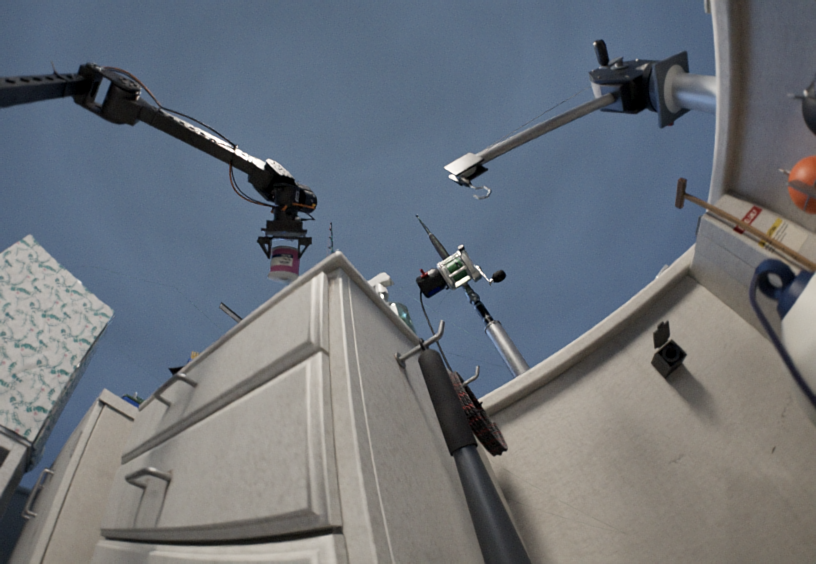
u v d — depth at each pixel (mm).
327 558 107
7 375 409
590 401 453
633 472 325
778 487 149
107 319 984
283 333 282
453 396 279
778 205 250
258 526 137
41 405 497
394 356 354
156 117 380
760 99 197
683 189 390
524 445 467
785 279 122
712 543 170
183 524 155
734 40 174
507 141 565
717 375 324
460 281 930
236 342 335
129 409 447
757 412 237
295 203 587
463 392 385
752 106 218
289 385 218
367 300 387
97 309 948
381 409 235
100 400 392
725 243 332
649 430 353
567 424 450
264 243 584
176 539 152
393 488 172
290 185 578
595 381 472
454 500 239
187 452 226
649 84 418
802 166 150
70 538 172
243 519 140
